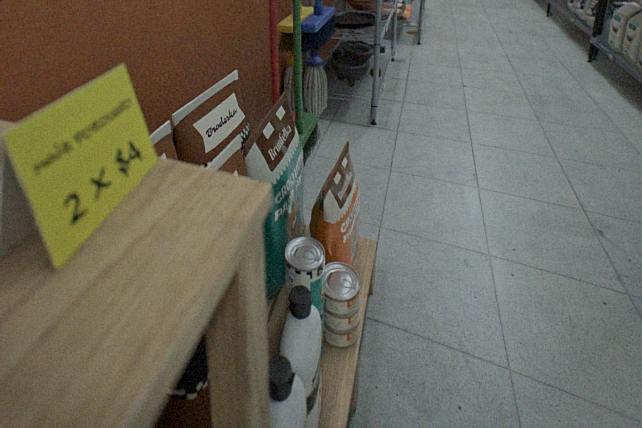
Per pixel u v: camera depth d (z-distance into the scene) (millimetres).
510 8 4009
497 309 999
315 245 766
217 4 1161
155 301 218
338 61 2036
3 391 182
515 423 792
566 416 804
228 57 1248
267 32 1537
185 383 573
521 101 2061
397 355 900
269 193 308
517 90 2187
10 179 240
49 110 254
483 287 1055
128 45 826
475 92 2174
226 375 320
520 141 1707
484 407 813
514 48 2850
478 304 1011
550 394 837
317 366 648
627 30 2145
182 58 1013
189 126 866
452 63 2595
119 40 800
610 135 1745
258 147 837
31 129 240
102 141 290
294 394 550
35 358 194
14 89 602
